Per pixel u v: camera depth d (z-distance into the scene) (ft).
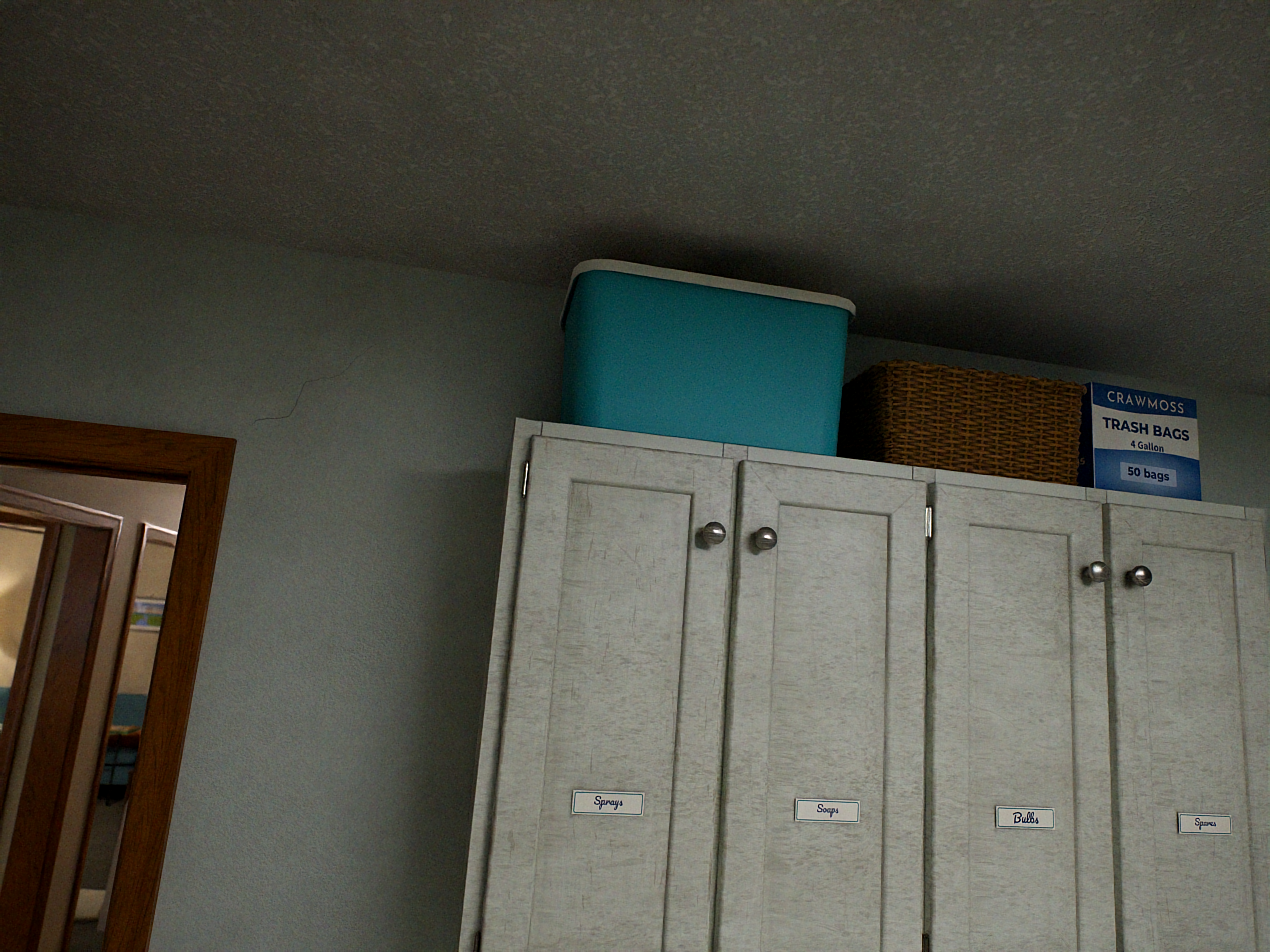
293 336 4.340
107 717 11.052
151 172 3.731
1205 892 3.718
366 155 3.454
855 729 3.514
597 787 3.257
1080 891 3.596
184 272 4.282
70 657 10.231
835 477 3.690
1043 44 2.537
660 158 3.310
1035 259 3.912
